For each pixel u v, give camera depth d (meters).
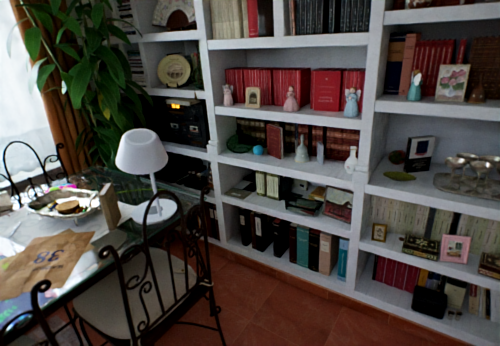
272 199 1.907
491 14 1.003
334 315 1.713
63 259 1.106
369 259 1.911
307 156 1.694
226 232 2.127
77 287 1.010
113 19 1.747
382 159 1.668
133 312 1.169
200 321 1.731
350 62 1.630
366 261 1.859
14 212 1.442
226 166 1.988
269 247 2.074
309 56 1.736
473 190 1.292
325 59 1.695
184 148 2.021
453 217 1.642
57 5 1.475
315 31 1.351
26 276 1.033
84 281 1.014
